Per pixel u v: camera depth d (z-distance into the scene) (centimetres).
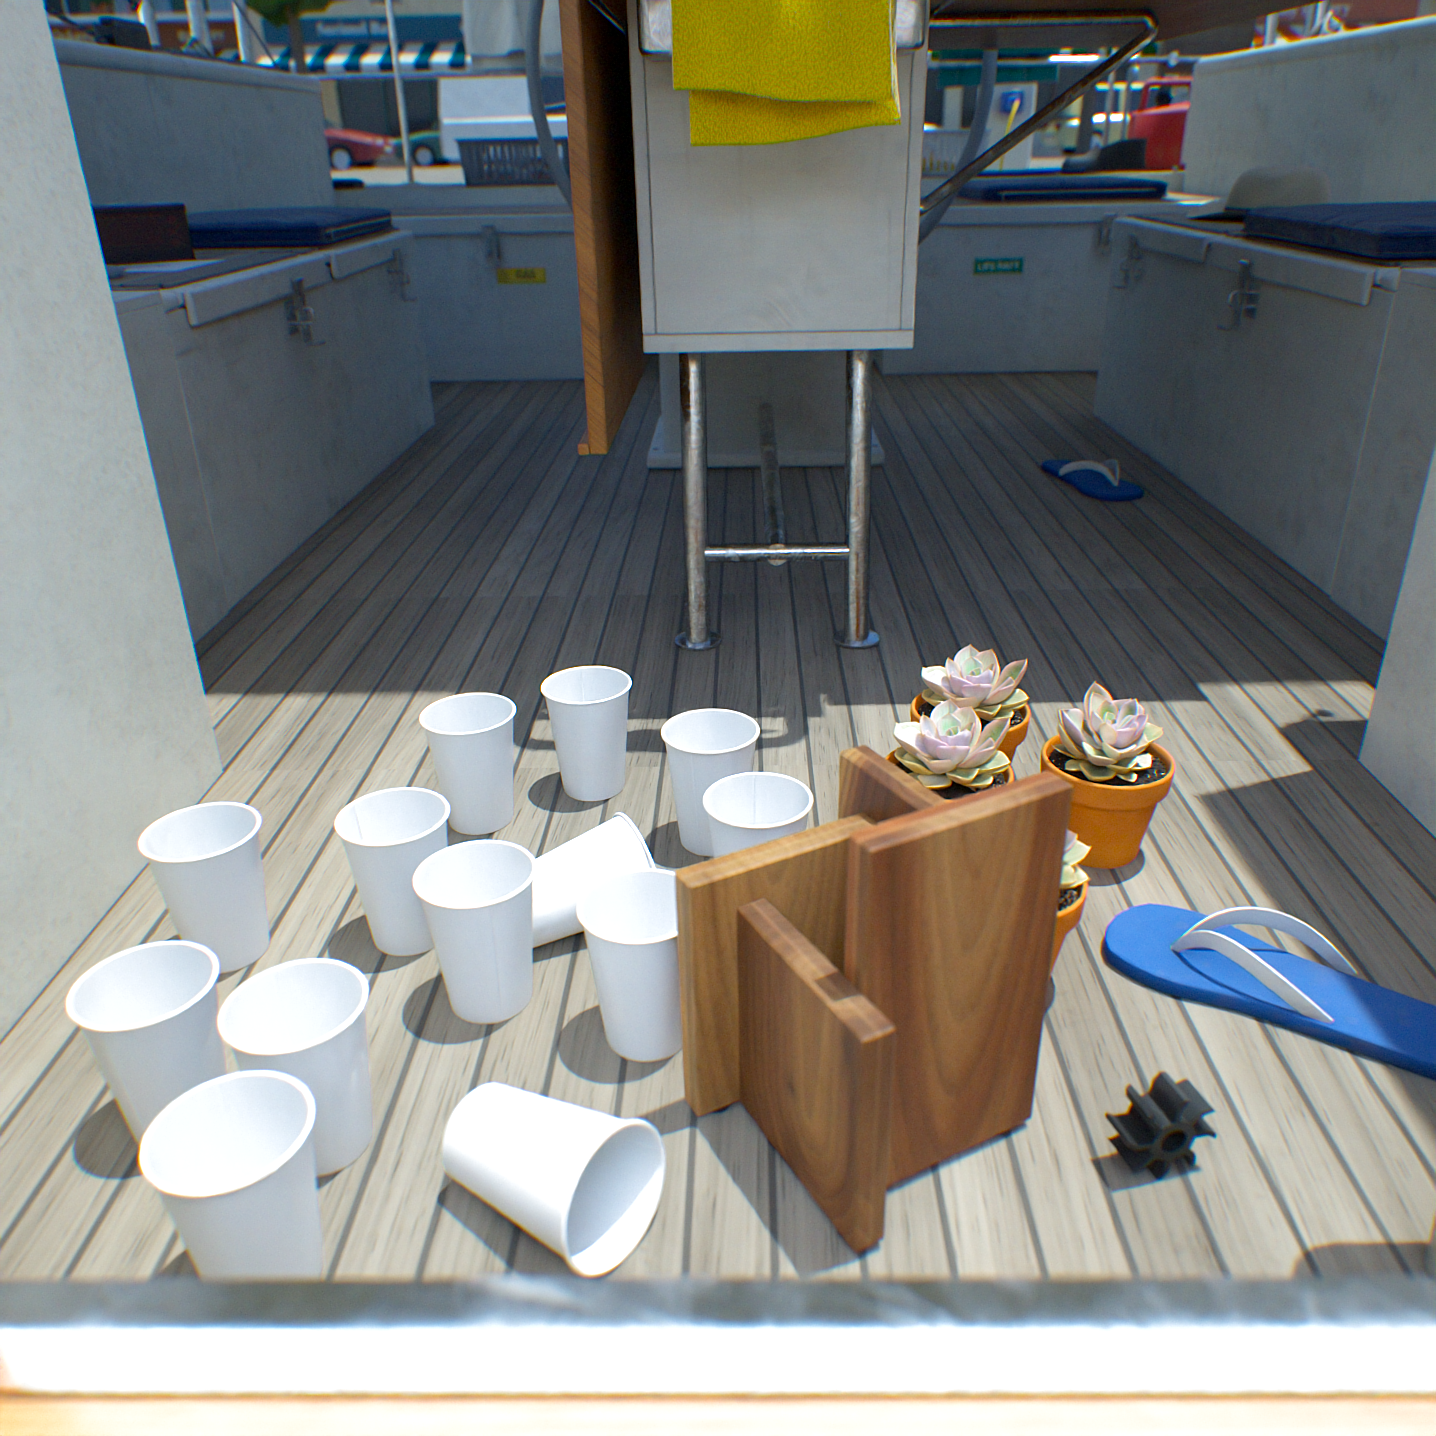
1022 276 306.5
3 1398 33.7
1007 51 374.6
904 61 118.5
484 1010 84.5
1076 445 241.5
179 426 148.6
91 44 219.4
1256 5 133.7
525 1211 64.6
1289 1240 67.4
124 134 231.5
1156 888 99.0
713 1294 36.1
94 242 97.9
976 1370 33.7
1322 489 161.2
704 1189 71.4
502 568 177.5
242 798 115.7
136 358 138.3
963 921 64.4
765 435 199.8
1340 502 156.4
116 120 228.6
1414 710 108.4
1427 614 106.2
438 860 85.4
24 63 88.6
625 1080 79.8
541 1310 35.7
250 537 169.5
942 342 314.0
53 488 91.7
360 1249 67.9
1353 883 99.2
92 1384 33.9
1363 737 123.0
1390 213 160.8
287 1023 75.0
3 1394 33.8
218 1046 74.8
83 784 95.4
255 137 293.6
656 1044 80.6
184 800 112.4
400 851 87.5
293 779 119.0
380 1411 33.0
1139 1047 81.8
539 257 305.9
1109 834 99.4
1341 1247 66.9
